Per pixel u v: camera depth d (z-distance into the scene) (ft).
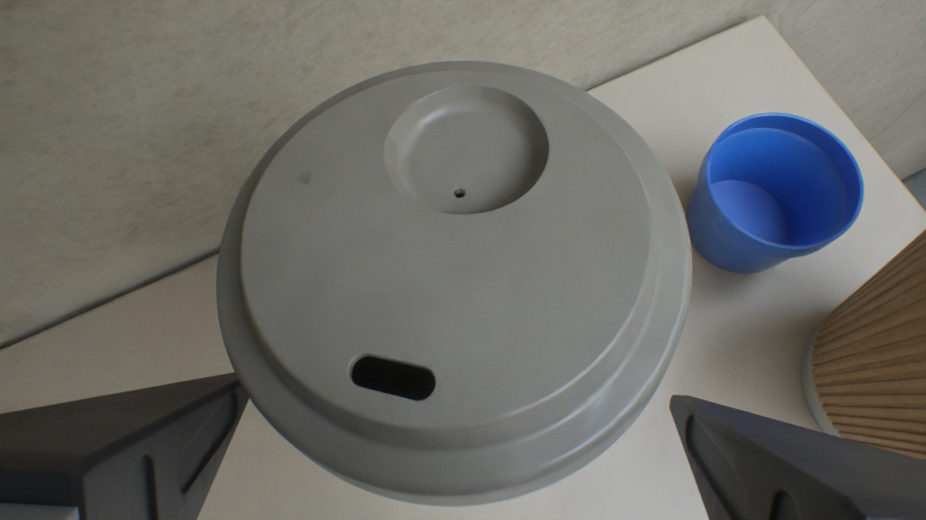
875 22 1.498
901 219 1.001
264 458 0.918
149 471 0.288
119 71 0.657
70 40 0.601
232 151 0.851
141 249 0.959
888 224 0.999
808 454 0.291
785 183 0.981
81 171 0.759
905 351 0.633
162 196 0.869
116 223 0.877
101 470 0.244
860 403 0.758
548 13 0.897
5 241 0.808
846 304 0.819
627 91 1.102
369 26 0.761
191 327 0.989
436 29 0.820
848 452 0.298
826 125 1.063
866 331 0.716
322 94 0.831
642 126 1.077
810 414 0.907
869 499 0.234
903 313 0.642
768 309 0.961
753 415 0.370
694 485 0.881
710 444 0.359
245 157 0.875
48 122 0.674
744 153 0.964
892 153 3.137
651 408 0.919
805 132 0.901
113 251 0.931
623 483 0.886
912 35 1.702
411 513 0.884
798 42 1.397
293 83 0.788
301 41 0.733
